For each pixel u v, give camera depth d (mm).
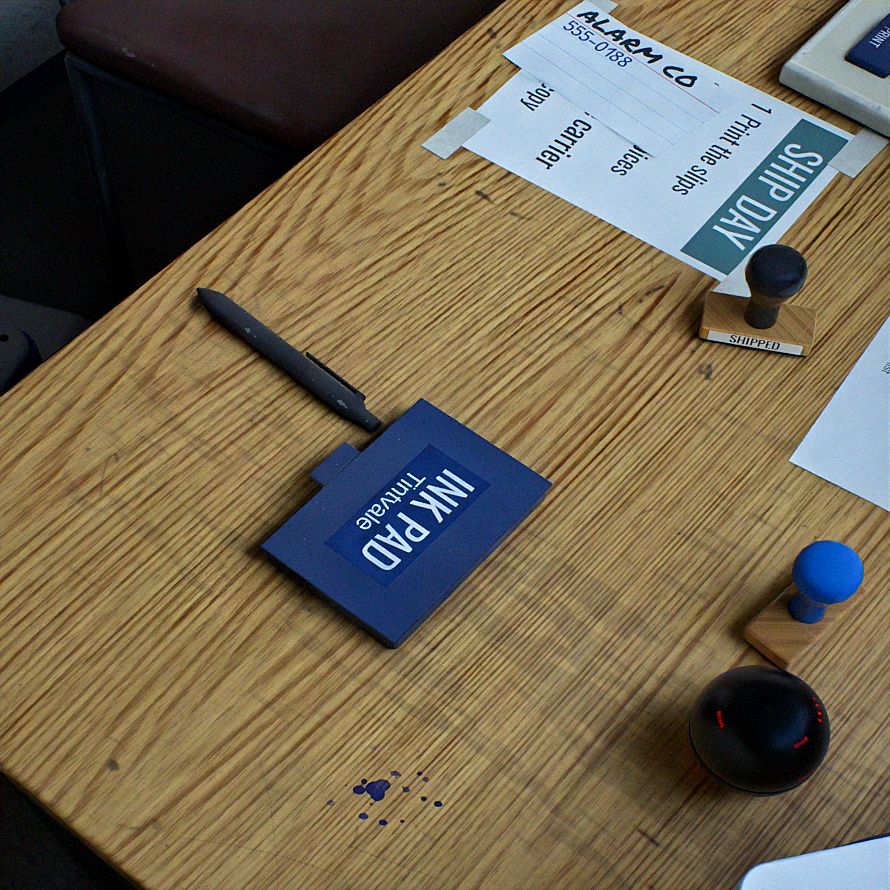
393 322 828
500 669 719
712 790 688
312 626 729
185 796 683
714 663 722
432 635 727
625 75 931
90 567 744
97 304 1745
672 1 969
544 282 844
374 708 707
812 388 809
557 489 772
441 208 872
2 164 1858
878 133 909
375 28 1305
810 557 677
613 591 742
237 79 1270
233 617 731
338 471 758
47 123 1896
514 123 908
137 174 1853
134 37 1295
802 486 776
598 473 778
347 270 847
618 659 722
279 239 858
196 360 812
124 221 1812
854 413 800
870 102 893
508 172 888
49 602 733
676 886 665
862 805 686
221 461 778
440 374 810
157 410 794
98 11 1311
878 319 834
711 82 929
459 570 729
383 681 714
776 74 935
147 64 1290
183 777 687
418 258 852
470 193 879
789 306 818
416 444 767
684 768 694
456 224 866
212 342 818
